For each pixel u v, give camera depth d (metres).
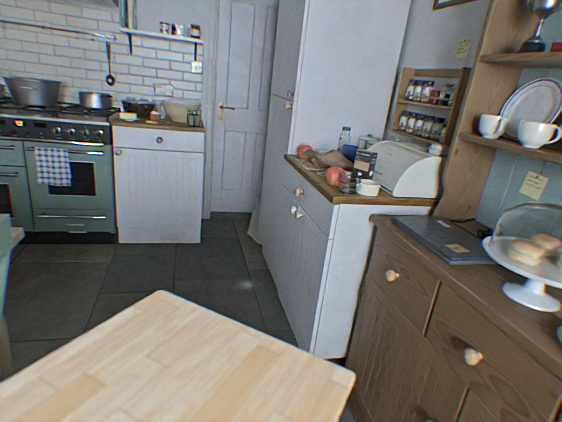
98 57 2.770
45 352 1.704
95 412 0.476
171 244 2.864
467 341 0.937
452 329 0.989
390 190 1.465
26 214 2.472
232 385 0.541
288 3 2.098
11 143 2.301
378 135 2.147
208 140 3.175
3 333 1.189
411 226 1.237
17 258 2.426
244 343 0.627
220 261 2.698
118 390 0.511
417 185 1.454
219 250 2.861
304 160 1.919
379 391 1.344
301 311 1.737
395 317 1.251
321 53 1.901
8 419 0.455
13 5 2.545
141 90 2.918
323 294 1.526
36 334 1.804
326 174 1.495
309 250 1.643
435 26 1.754
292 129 2.011
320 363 0.604
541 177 1.198
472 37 1.528
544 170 1.190
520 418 0.791
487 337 0.877
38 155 2.301
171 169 2.627
